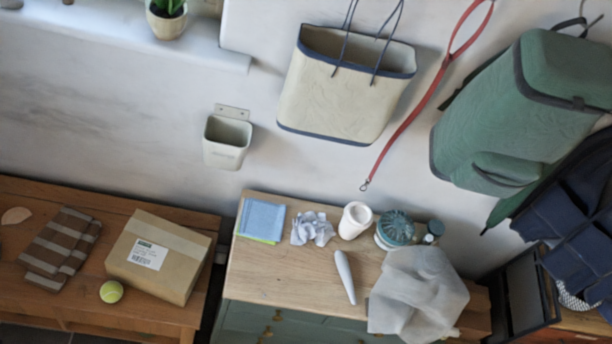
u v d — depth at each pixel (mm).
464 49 1049
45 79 1340
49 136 1560
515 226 1659
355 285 1587
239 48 1189
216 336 1896
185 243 1622
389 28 1102
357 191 1670
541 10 1029
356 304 1555
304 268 1576
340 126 1226
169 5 1108
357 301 1561
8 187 1714
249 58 1197
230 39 1168
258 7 1086
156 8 1125
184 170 1655
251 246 1573
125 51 1229
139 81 1315
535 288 1784
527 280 1838
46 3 1140
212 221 1824
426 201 1684
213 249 1771
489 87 1055
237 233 1579
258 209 1634
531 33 968
